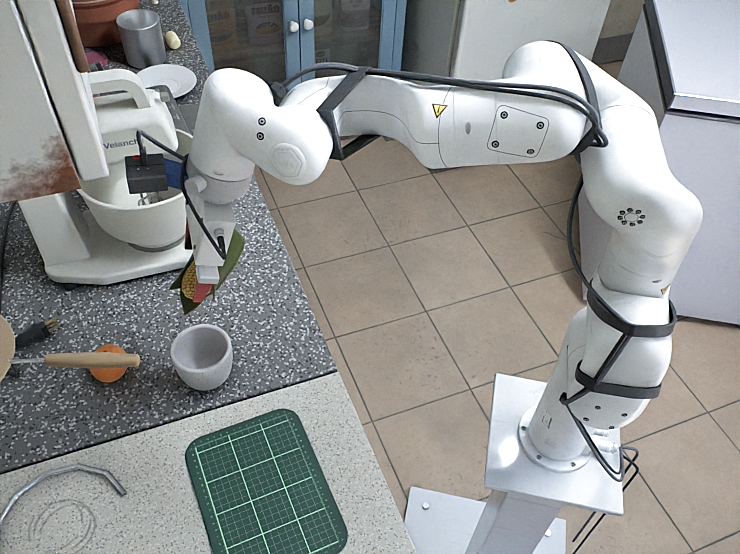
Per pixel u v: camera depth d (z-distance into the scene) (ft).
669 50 5.985
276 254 4.111
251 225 4.268
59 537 2.933
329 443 3.289
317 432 3.325
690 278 7.043
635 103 2.391
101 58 5.398
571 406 2.846
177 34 5.768
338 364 6.980
